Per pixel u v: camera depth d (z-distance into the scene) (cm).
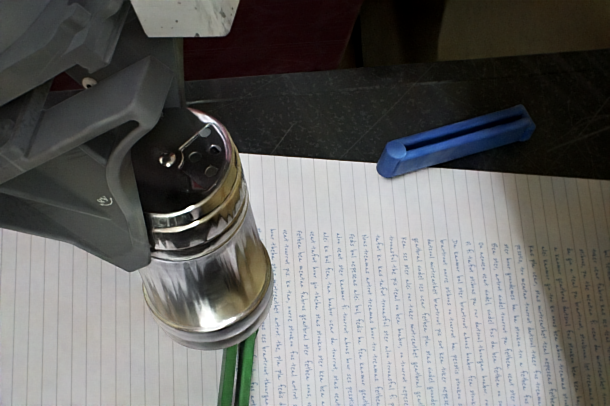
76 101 51.2
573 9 105.5
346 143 92.8
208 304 61.9
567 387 87.9
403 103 95.0
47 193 55.0
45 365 82.6
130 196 54.9
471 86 96.5
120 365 83.4
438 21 126.3
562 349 89.0
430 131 91.9
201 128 59.0
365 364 86.2
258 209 89.5
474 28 120.2
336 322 87.1
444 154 92.2
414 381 86.3
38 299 84.3
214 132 58.9
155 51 58.0
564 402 87.4
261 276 63.3
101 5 48.9
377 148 93.1
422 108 95.1
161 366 83.8
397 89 95.4
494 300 89.7
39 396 81.7
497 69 97.5
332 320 87.1
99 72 59.8
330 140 92.7
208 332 63.2
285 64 120.8
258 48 118.3
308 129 92.8
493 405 86.5
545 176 94.4
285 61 120.4
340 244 89.5
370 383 85.7
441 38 126.1
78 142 50.2
